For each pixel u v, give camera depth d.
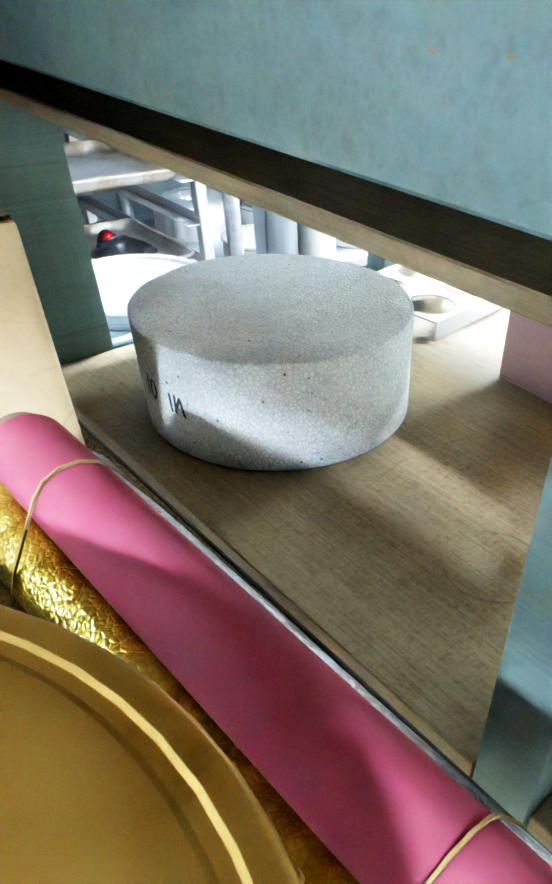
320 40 0.223
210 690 0.228
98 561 0.269
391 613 0.452
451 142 0.203
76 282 0.663
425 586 0.474
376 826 0.188
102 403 0.638
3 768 0.152
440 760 0.248
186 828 0.145
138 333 0.534
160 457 0.575
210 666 0.229
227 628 0.235
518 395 0.694
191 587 0.249
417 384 0.700
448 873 0.177
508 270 0.242
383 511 0.536
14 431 0.323
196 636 0.236
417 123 0.209
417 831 0.185
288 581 0.470
